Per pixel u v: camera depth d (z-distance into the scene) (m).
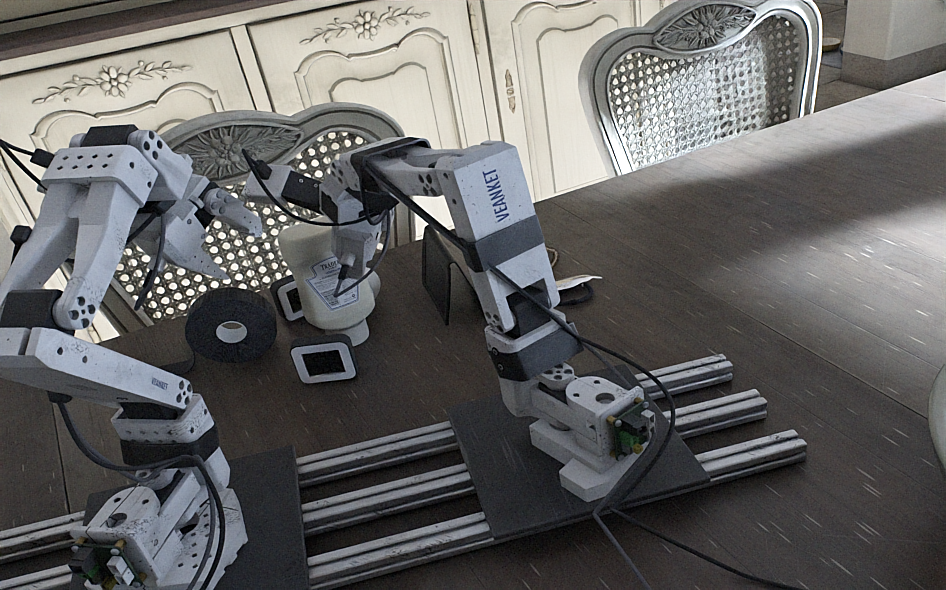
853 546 0.575
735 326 0.814
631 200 1.081
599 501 0.603
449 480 0.647
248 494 0.651
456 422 0.698
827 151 1.144
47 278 0.508
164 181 0.558
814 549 0.576
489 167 0.561
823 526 0.593
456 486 0.648
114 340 0.925
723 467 0.627
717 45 1.268
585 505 0.601
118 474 0.728
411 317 0.896
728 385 0.738
